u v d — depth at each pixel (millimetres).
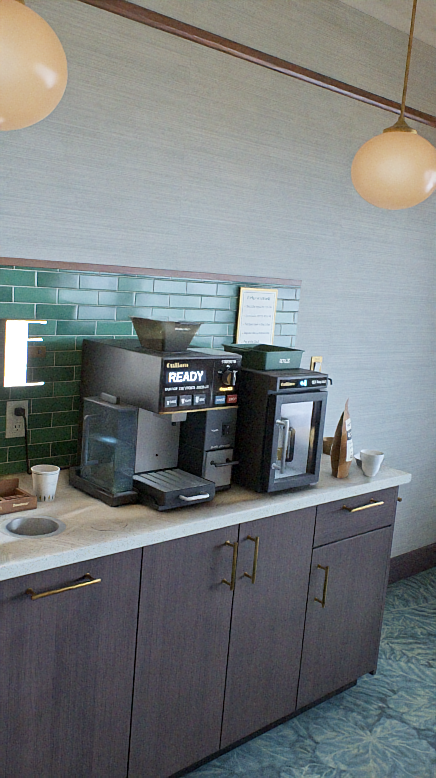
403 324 3649
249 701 2375
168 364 2058
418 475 3994
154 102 2445
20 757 1805
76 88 2247
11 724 1770
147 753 2101
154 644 2045
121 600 1937
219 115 2640
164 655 2079
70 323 2363
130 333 2528
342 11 2974
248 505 2192
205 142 2618
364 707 2793
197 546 2093
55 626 1808
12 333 2153
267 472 2265
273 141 2841
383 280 3475
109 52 2302
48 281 2284
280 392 2286
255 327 2918
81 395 2365
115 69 2326
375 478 2612
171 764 2177
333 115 3044
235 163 2730
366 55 3118
